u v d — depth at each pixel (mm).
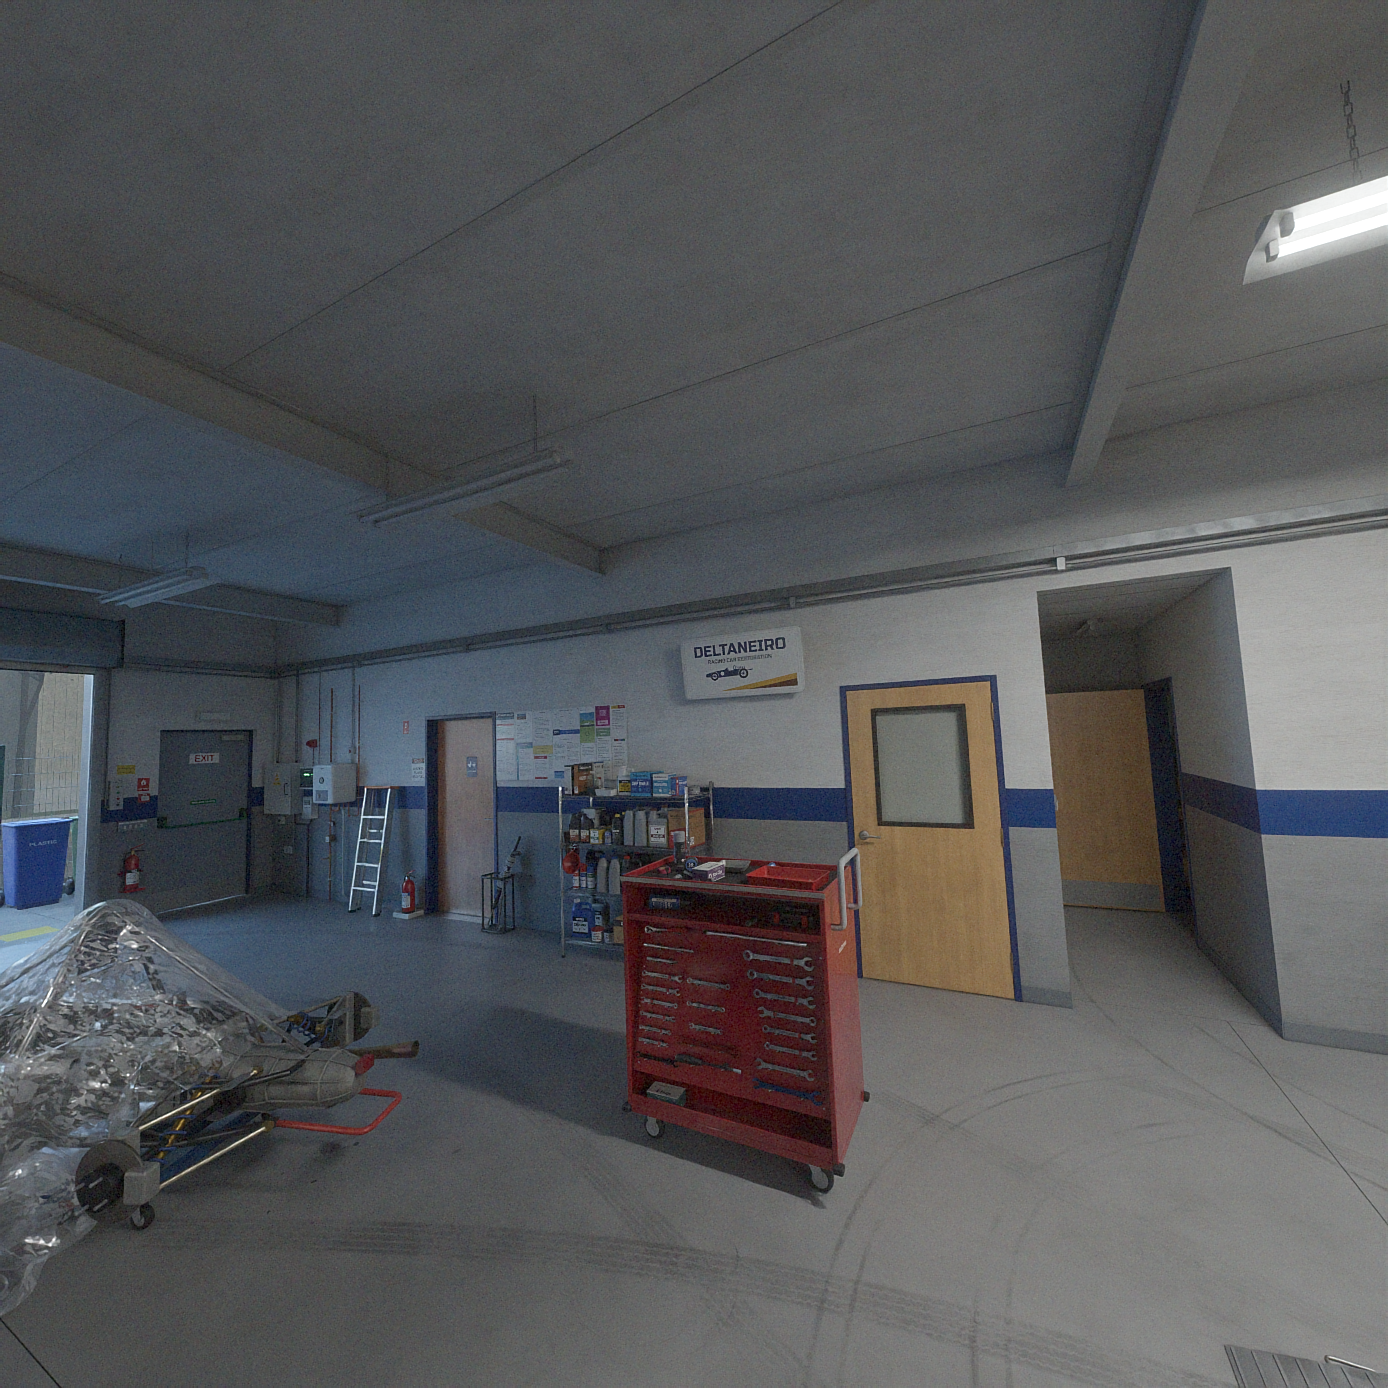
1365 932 3052
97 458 3454
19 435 3181
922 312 2498
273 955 5102
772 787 4549
